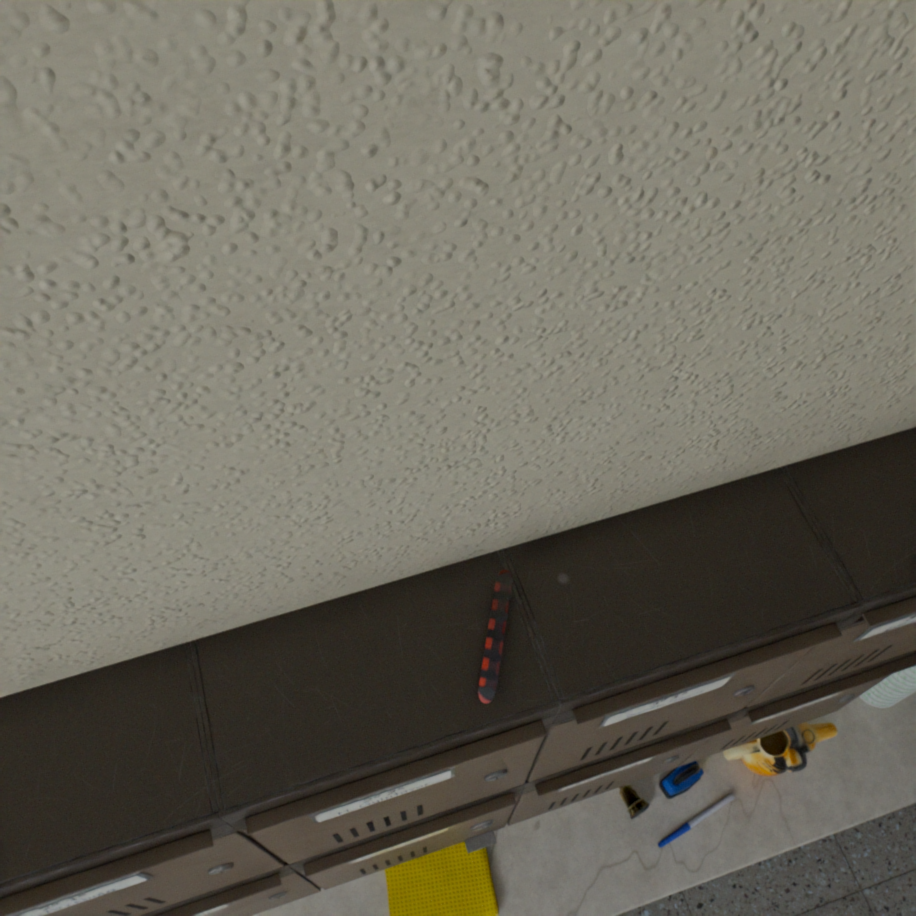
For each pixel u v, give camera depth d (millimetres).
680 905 2035
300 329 407
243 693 645
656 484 694
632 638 668
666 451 647
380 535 615
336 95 309
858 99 395
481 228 389
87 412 409
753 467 728
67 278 340
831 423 701
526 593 686
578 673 655
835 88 385
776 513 723
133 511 491
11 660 599
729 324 524
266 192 335
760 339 551
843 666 915
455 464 563
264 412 452
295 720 636
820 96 386
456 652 662
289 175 332
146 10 264
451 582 690
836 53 367
